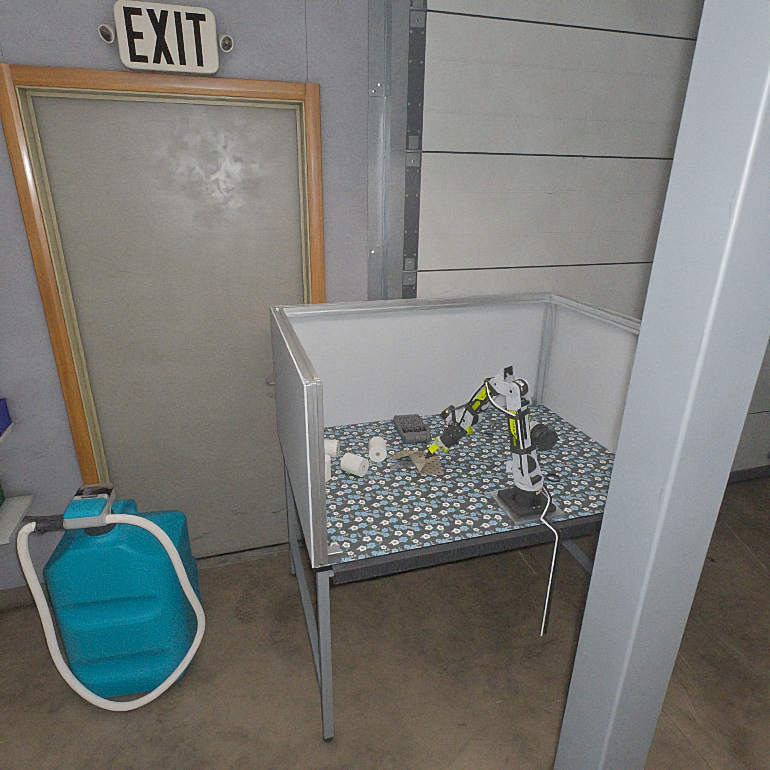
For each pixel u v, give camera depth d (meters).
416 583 2.469
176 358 2.226
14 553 2.220
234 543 2.628
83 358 2.103
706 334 0.579
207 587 2.428
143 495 2.398
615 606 0.765
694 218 0.578
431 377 2.383
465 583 2.473
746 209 0.532
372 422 2.370
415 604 2.347
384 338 2.248
